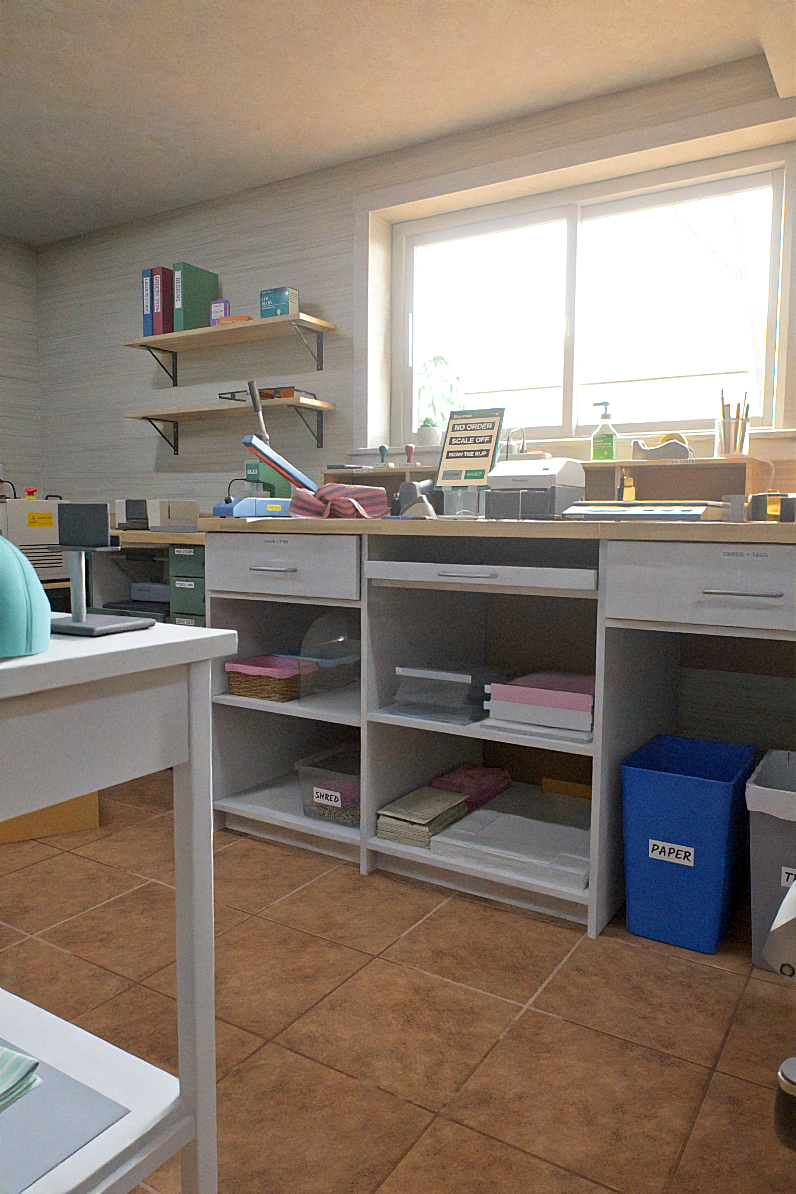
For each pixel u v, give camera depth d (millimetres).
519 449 2552
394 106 2428
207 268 3182
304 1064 1381
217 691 2382
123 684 801
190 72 2249
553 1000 1572
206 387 3229
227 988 1603
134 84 2313
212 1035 928
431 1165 1166
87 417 3609
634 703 1959
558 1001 1569
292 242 2962
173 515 3032
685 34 2052
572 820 2161
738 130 2171
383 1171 1154
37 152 2751
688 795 1718
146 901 1964
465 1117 1261
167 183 3002
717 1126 1245
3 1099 903
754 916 1681
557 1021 1506
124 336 3450
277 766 2627
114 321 3475
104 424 3554
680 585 1638
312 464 2987
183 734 871
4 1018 1066
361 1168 1160
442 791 2263
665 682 2195
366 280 2796
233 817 2423
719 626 1622
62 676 715
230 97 2382
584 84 2294
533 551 2522
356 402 2849
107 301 3489
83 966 1676
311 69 2230
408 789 2277
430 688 2350
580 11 1963
